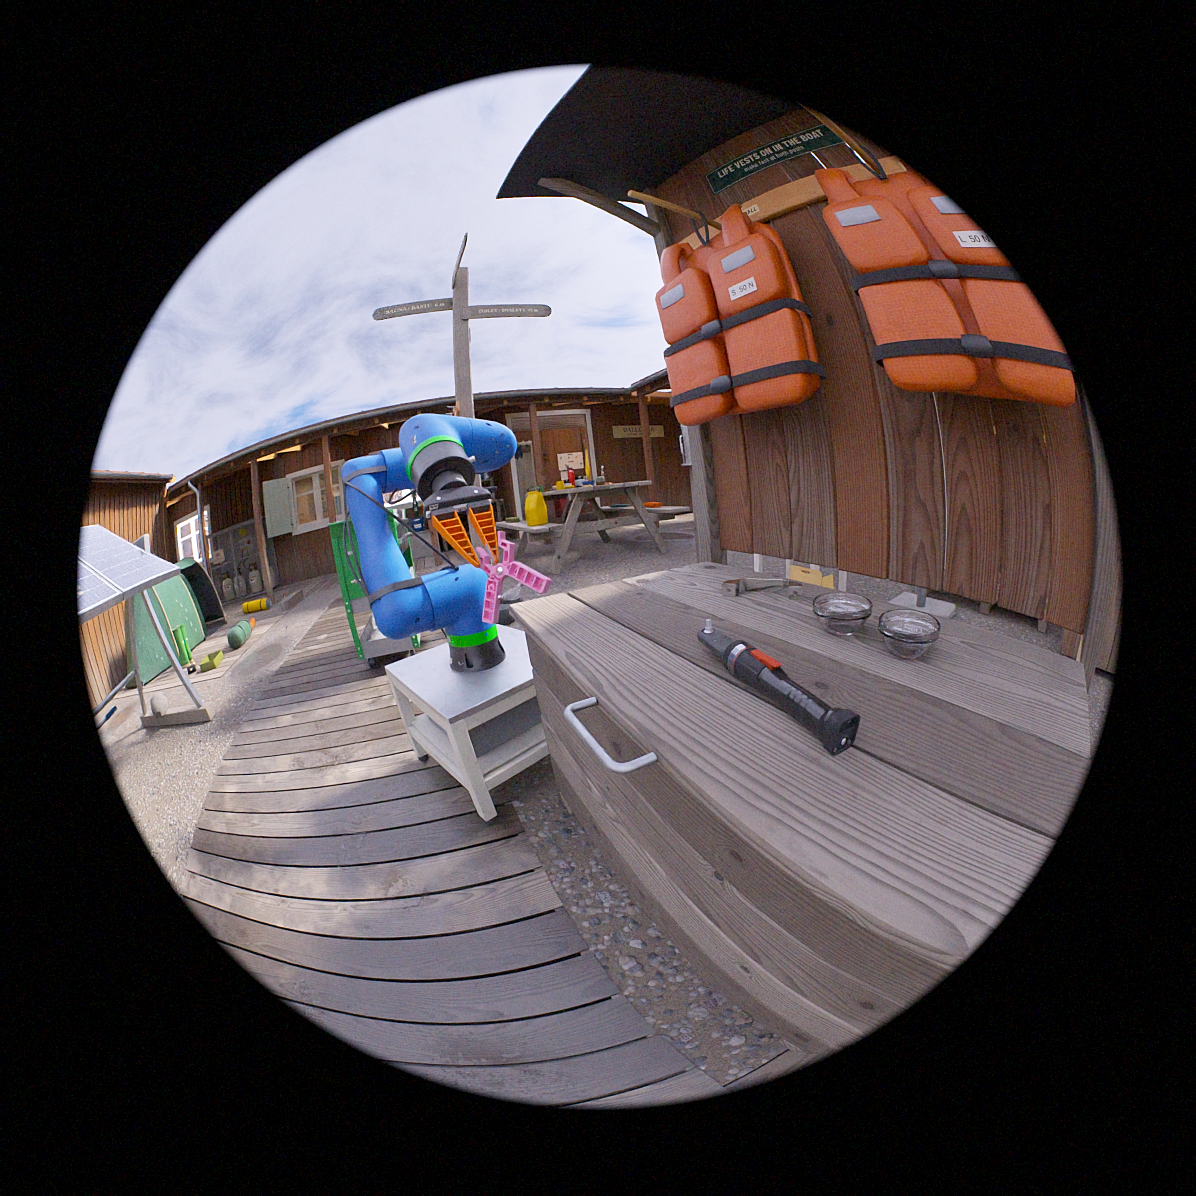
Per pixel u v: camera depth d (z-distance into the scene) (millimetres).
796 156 274
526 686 890
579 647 549
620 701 397
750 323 552
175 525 4091
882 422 514
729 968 285
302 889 478
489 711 819
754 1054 134
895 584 2190
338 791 898
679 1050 197
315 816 764
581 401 5511
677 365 766
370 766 1044
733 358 621
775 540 818
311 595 4254
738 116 222
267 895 387
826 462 645
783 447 734
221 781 749
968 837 111
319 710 1392
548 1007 330
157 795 394
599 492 3716
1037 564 265
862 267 308
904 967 67
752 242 456
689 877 350
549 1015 319
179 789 547
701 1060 156
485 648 968
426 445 571
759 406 610
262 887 403
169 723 934
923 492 468
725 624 566
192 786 623
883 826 168
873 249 265
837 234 303
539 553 4973
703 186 571
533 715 1010
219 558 4496
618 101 219
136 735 623
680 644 519
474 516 551
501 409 6341
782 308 481
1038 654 236
